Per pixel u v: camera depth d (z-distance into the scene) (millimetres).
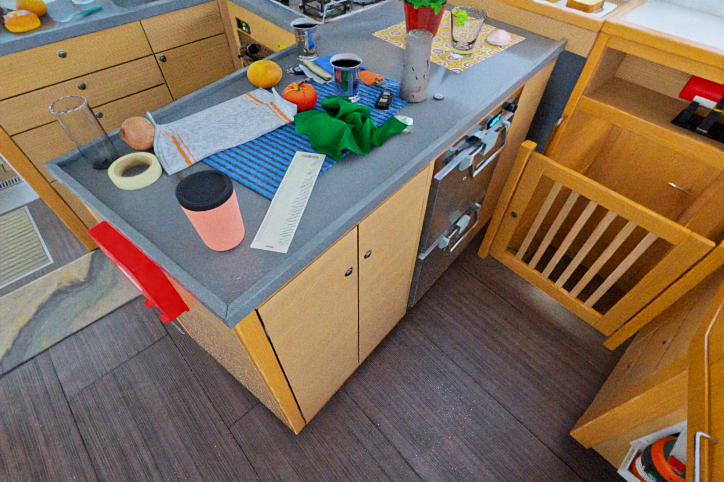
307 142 896
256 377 933
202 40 1637
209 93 1044
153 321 1608
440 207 1132
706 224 1487
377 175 826
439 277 1762
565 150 1682
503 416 1370
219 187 613
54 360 1495
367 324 1216
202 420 1356
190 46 1618
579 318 1628
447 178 1043
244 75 1108
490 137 1080
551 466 1269
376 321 1279
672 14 1271
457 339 1562
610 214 1245
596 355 1521
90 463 1267
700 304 1068
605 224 1277
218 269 662
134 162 836
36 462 1268
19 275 1756
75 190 768
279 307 716
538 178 1373
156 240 703
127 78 1526
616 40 1182
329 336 1005
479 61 1179
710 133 1233
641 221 1178
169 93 1671
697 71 1078
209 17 1603
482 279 1756
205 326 933
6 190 2123
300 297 761
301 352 914
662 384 874
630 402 978
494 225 1652
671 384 854
